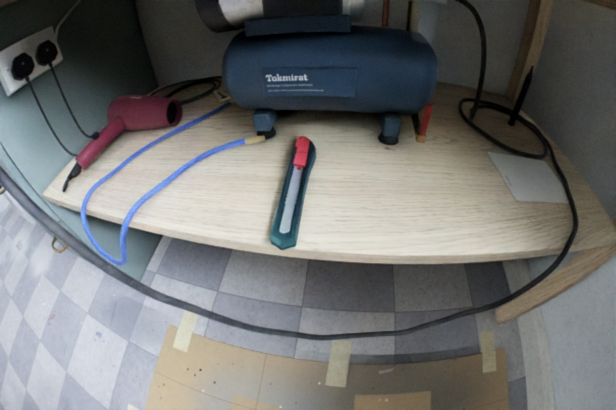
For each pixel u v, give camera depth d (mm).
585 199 201
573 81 282
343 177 257
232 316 524
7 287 388
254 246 203
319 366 429
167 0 437
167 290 564
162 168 286
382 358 435
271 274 617
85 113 364
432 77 231
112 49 394
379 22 467
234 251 672
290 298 565
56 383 232
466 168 262
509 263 532
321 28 222
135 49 476
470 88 497
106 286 543
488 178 247
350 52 229
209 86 529
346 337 258
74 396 234
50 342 327
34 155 237
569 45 260
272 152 296
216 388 377
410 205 223
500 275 541
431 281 569
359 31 230
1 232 621
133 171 287
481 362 371
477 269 571
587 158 271
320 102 279
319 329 501
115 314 479
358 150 293
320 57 234
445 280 564
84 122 366
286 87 257
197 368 409
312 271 621
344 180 253
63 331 378
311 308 543
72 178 264
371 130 328
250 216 222
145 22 479
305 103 284
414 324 487
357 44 227
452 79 534
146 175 277
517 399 261
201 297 558
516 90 436
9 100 152
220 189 251
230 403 353
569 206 197
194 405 335
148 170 285
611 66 154
